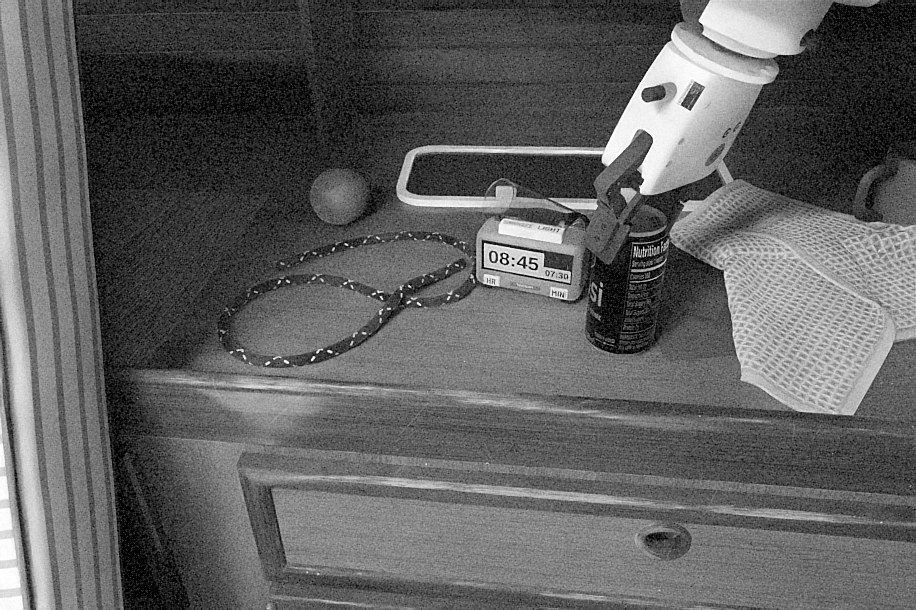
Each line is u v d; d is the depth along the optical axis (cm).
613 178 52.0
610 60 111.5
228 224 85.5
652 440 54.9
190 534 70.8
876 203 81.2
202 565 73.3
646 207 61.9
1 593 49.6
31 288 47.5
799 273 74.3
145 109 114.9
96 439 55.4
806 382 61.6
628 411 53.9
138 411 59.6
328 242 82.2
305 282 74.8
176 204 89.9
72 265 51.4
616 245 57.9
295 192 92.4
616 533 61.7
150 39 110.6
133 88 114.0
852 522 56.9
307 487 62.0
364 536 65.8
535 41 110.4
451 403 55.3
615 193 53.3
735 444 54.1
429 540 65.0
